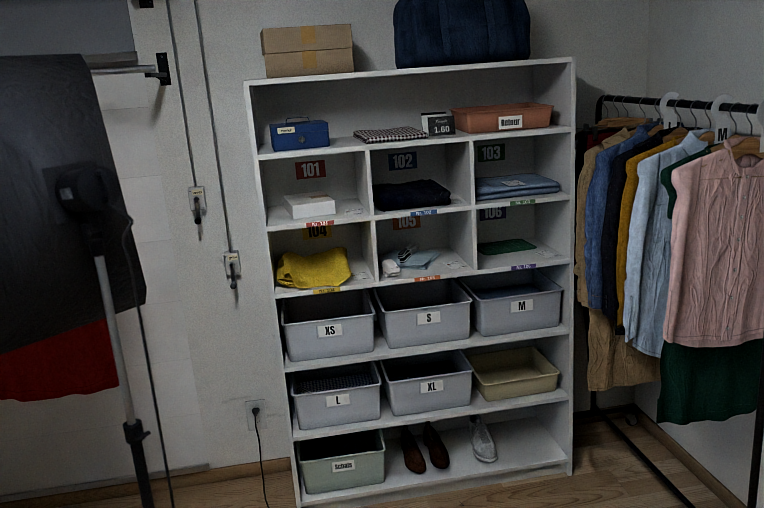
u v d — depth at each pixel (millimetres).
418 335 2583
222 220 2683
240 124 2596
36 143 1407
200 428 2877
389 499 2752
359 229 2771
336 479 2690
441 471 2786
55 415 2751
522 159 2812
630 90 2831
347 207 2561
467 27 2360
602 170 2293
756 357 2156
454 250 2780
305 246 2751
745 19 2204
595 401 3103
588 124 2567
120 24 2321
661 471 2825
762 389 1929
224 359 2840
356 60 2607
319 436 2587
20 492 2815
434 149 2736
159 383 2791
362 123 2658
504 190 2502
